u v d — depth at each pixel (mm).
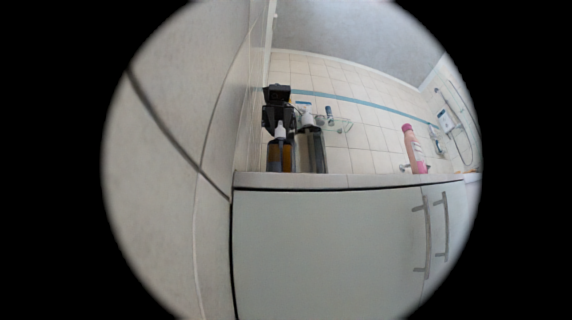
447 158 1389
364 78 1590
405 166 1098
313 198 232
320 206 229
